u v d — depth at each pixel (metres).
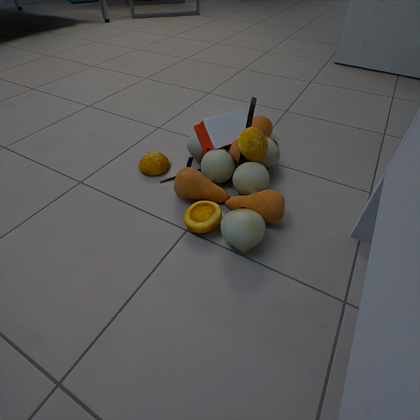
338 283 0.457
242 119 0.687
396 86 1.068
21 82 1.091
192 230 0.513
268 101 0.968
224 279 0.462
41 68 1.209
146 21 1.894
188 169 0.570
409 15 1.023
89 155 0.726
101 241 0.520
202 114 0.896
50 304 0.430
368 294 0.256
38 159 0.712
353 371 0.214
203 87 1.058
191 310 0.424
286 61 1.283
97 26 1.785
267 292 0.446
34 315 0.418
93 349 0.383
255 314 0.419
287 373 0.363
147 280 0.461
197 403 0.339
